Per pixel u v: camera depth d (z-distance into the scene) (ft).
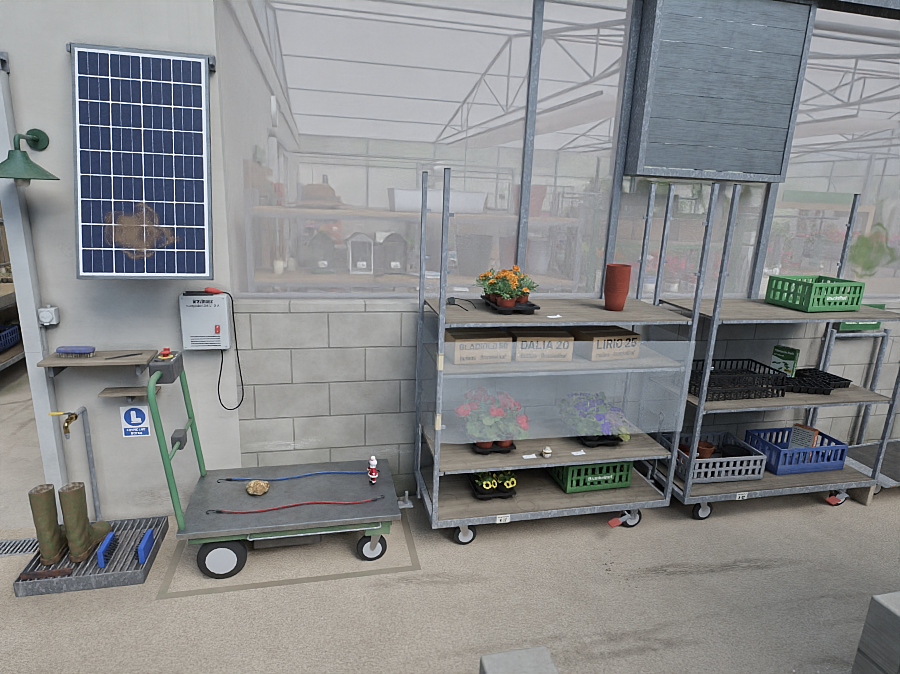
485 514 9.446
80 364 8.585
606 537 10.172
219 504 8.906
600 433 9.832
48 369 8.592
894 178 12.331
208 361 9.706
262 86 9.095
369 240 10.108
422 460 11.136
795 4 10.266
